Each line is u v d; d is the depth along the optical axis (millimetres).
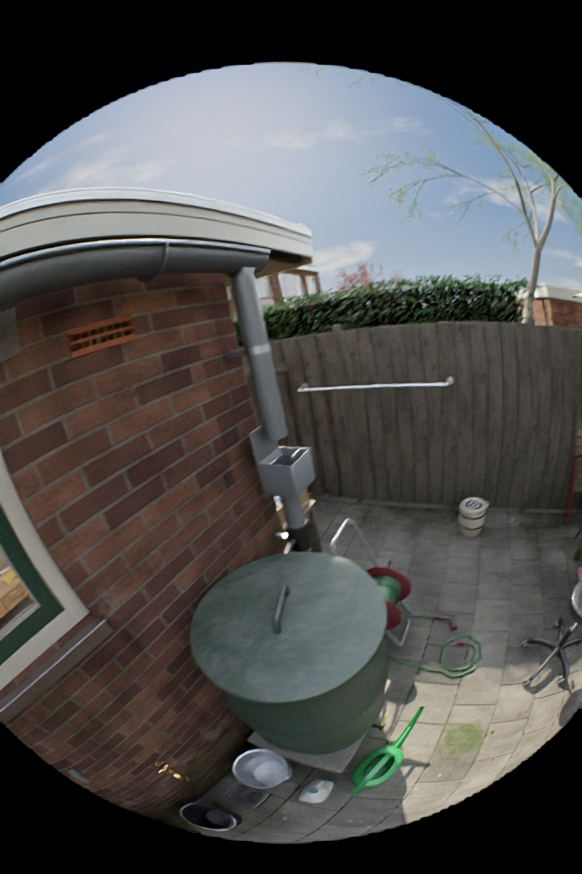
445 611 1848
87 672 567
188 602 929
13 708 255
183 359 902
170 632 852
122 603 715
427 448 2782
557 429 2011
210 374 1004
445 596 1971
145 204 599
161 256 592
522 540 2161
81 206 437
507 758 472
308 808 676
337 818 543
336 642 657
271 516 1335
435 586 2093
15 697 294
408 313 2706
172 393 876
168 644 839
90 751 431
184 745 802
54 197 346
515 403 2173
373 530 2928
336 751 901
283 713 591
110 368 693
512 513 2524
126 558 743
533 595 1611
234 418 1117
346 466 3308
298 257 1477
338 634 678
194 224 767
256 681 591
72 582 593
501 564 2033
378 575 1889
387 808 534
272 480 1128
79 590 607
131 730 623
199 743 875
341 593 804
